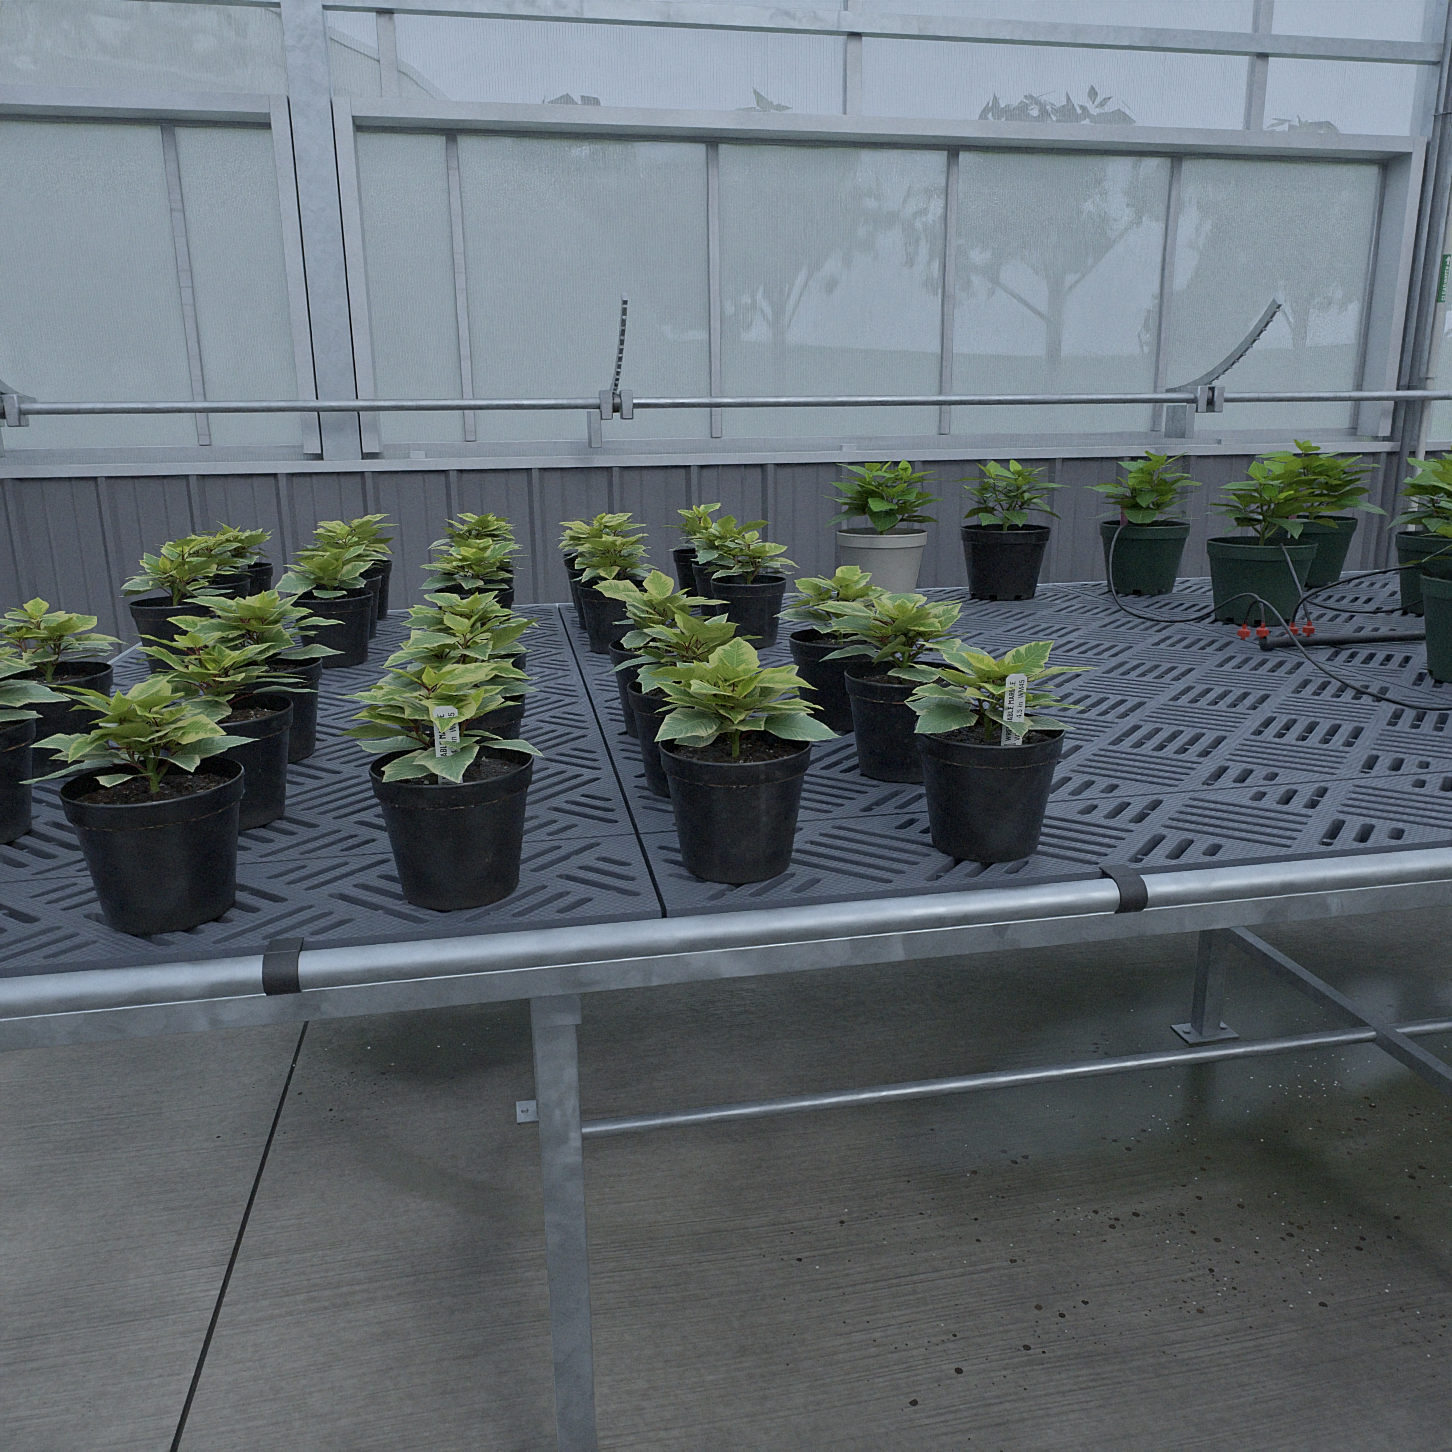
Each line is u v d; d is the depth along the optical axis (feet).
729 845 2.783
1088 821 3.240
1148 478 7.098
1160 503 7.373
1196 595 7.236
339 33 9.928
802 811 3.349
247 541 6.469
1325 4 11.468
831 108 10.826
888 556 6.825
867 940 2.727
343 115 9.931
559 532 11.180
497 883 2.716
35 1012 2.385
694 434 11.537
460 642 3.344
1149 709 4.458
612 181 10.839
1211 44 11.194
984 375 11.953
